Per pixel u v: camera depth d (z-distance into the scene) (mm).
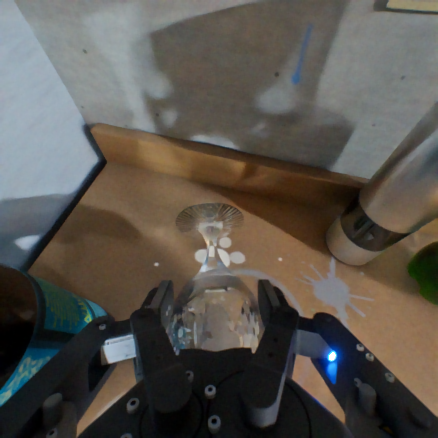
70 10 187
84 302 164
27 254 252
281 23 158
